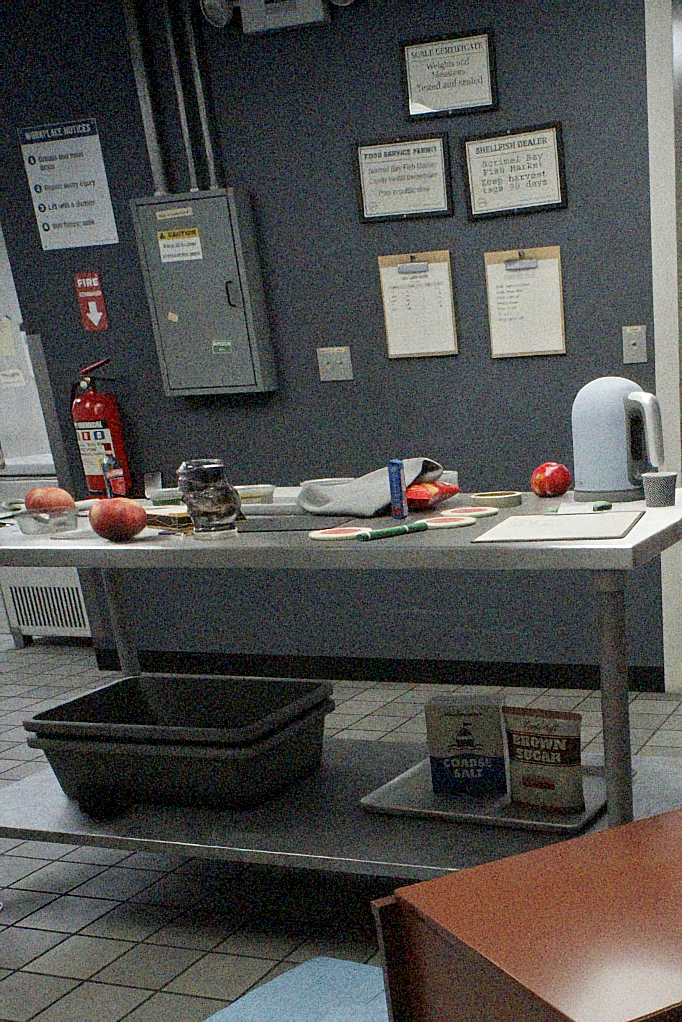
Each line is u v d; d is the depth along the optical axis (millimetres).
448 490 2304
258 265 3810
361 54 3489
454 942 1410
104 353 4134
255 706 2666
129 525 2031
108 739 2398
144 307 4019
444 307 3646
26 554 2054
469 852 2097
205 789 2379
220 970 2206
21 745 3707
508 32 3333
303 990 2109
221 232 3726
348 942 2283
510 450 3751
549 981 1283
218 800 2384
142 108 3719
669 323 3440
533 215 3478
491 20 3337
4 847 2877
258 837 2228
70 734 2423
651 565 3724
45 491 2331
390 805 2342
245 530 2080
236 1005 2073
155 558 1964
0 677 4621
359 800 2390
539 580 3873
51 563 2042
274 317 3869
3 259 8167
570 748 2203
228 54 3623
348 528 1981
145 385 4123
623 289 3463
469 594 3978
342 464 3970
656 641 3808
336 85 3544
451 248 3593
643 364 3517
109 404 4078
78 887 2617
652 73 3233
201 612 4381
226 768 2335
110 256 3995
